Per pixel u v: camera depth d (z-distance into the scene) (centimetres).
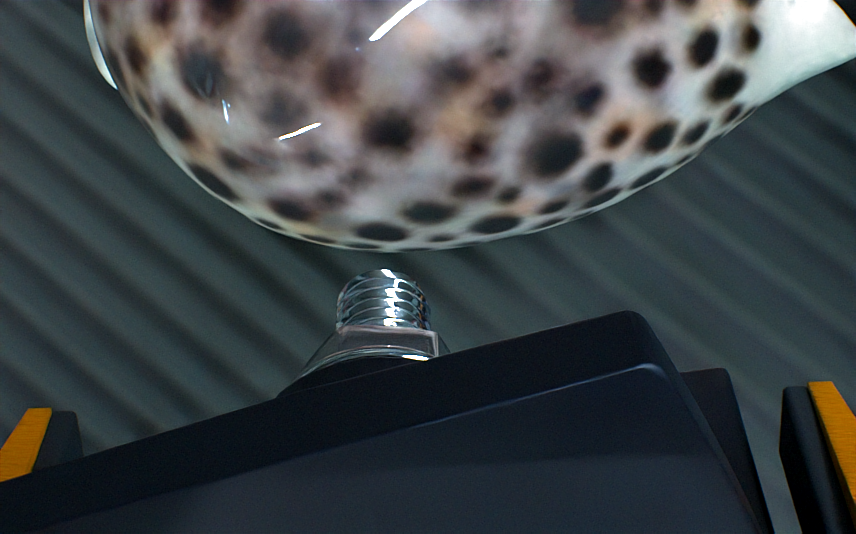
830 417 13.4
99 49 19.8
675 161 18.5
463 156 17.0
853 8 19.6
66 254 21.8
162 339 21.4
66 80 22.0
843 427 13.2
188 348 21.3
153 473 10.7
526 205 17.8
